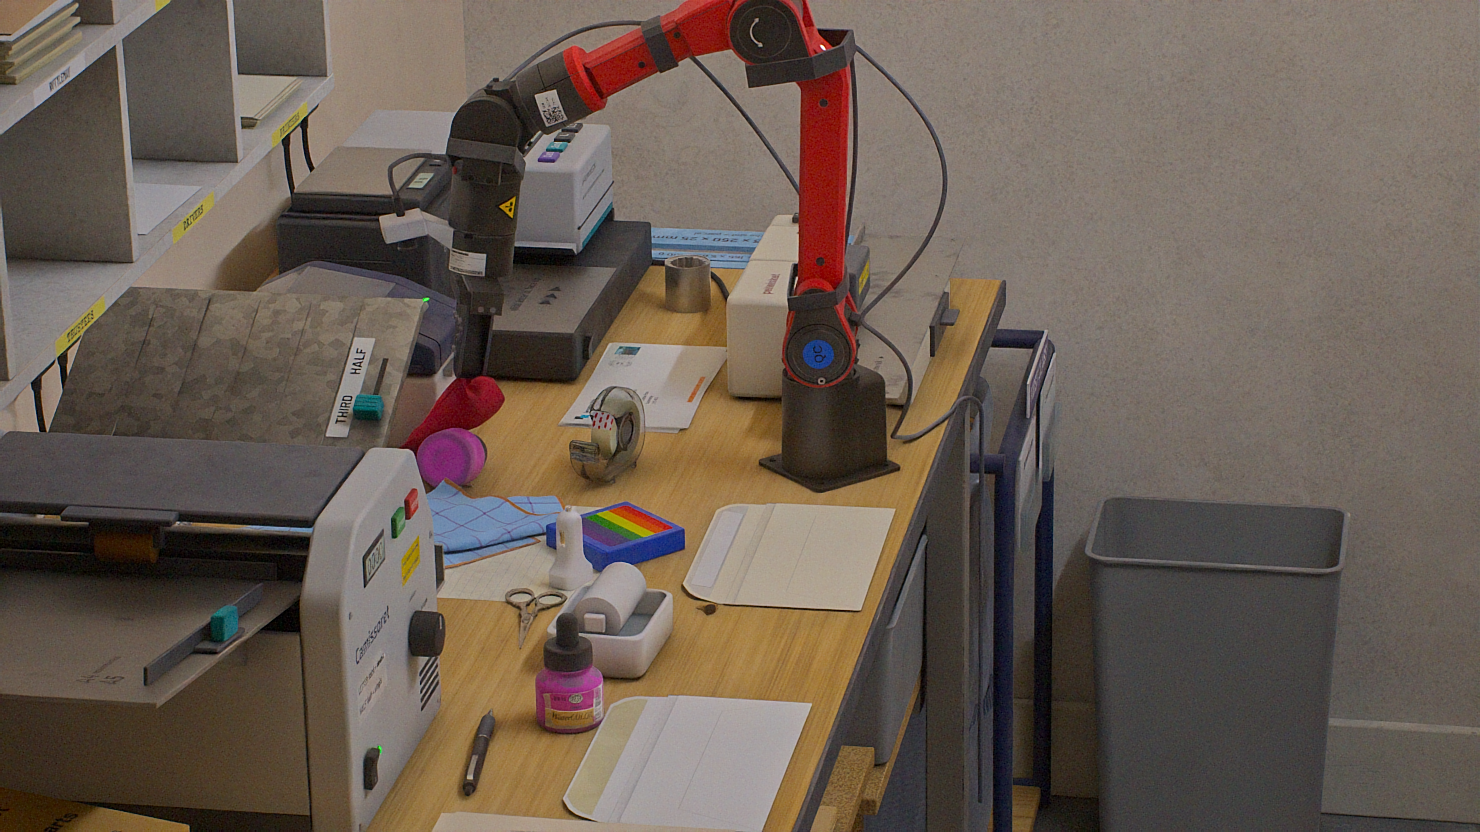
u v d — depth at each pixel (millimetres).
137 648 2563
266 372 2974
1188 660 4462
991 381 4615
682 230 4077
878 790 3767
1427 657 4640
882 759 3811
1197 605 4433
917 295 3728
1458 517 4572
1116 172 4498
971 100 4498
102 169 2524
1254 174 4470
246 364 2982
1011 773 4277
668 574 3213
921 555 3927
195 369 2984
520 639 3091
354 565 2705
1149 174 4492
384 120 3912
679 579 3203
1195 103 4453
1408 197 4448
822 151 3299
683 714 2949
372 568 2746
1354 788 4696
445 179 3710
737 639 3087
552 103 3295
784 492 3380
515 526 3281
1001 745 4259
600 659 3014
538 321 3657
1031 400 4263
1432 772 4671
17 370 2354
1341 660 4661
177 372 2983
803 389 3371
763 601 3148
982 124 4506
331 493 2765
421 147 3822
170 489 2772
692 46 3272
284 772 2735
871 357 3566
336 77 4068
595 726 2935
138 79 2743
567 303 3705
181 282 3604
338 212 3638
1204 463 4604
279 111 2873
